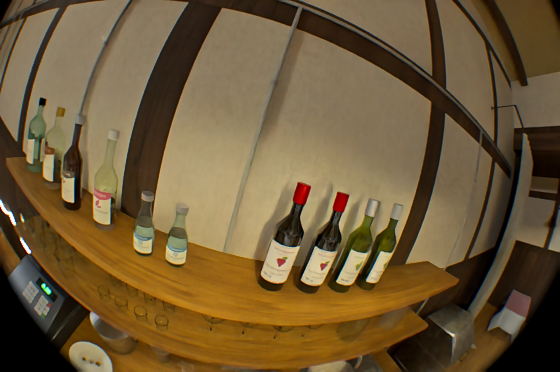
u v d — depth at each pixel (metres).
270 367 0.272
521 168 0.652
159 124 0.484
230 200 0.521
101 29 0.426
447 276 0.464
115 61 0.450
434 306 0.753
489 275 0.652
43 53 0.325
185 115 0.501
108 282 0.329
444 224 0.698
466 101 0.745
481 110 0.796
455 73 0.728
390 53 0.625
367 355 0.478
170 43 0.487
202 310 0.254
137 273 0.253
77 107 0.415
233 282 0.369
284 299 0.352
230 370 0.348
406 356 0.542
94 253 0.217
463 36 0.792
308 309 0.326
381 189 0.609
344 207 0.426
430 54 0.683
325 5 0.583
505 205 1.014
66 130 0.401
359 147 0.593
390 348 0.689
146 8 0.466
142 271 0.267
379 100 0.611
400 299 0.363
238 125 0.528
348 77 0.590
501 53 1.014
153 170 0.478
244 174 0.512
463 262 0.795
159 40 0.482
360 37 0.601
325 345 0.386
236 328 0.415
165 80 0.486
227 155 0.522
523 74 0.783
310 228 0.562
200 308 0.253
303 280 0.401
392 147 0.619
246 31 0.533
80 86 0.416
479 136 0.775
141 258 0.304
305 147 0.561
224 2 0.517
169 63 0.488
